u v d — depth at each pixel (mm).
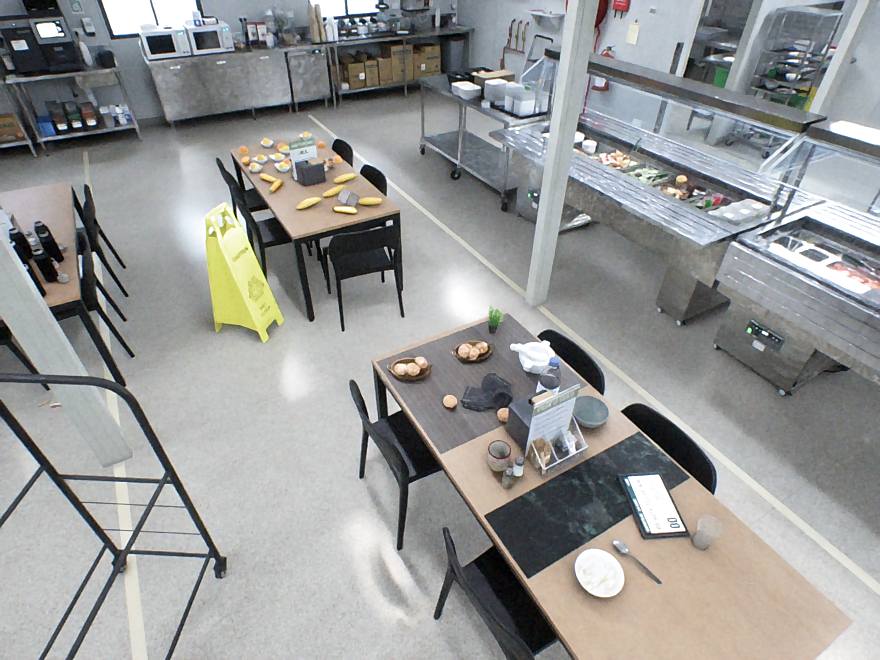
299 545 2506
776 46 6855
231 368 3467
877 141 2641
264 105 7400
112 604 2293
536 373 2373
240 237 3374
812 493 2730
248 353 3583
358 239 3338
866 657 2133
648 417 2161
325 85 7642
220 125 7324
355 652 2146
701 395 3278
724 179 3791
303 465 2865
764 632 1536
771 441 2996
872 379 2750
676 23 5399
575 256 4582
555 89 3050
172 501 2691
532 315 3919
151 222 5070
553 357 2086
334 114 7716
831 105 6970
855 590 2342
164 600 2307
